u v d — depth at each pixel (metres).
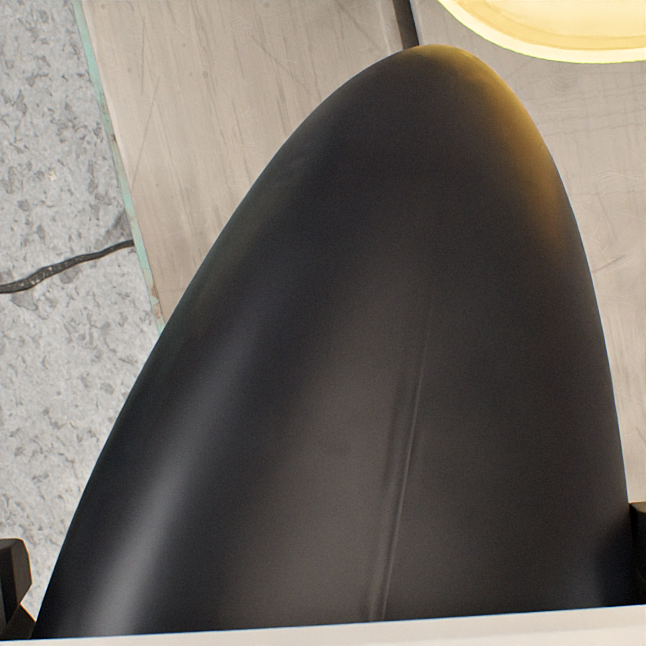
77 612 0.094
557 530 0.097
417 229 0.103
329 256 0.101
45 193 1.215
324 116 0.114
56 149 1.191
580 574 0.097
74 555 0.098
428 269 0.101
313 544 0.092
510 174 0.109
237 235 0.108
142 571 0.092
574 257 0.110
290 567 0.091
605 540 0.100
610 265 0.326
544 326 0.103
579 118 0.318
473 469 0.096
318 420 0.095
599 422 0.104
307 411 0.096
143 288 1.186
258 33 0.360
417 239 0.102
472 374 0.098
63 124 1.177
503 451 0.097
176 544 0.093
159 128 0.389
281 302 0.100
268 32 0.358
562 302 0.105
